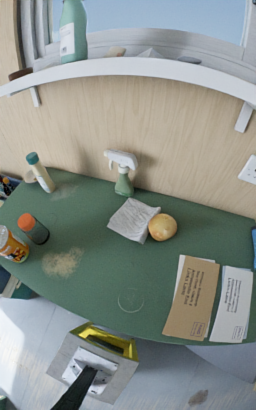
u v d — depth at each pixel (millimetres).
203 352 385
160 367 602
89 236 404
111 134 389
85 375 276
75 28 116
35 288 293
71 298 293
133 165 391
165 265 359
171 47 195
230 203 445
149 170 454
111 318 271
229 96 219
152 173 459
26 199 475
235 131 271
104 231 416
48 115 381
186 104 269
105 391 269
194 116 284
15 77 200
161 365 613
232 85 119
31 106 361
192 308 282
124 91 283
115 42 207
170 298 305
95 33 199
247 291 292
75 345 426
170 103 279
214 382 428
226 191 414
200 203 494
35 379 379
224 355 270
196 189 452
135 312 283
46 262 343
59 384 411
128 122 347
